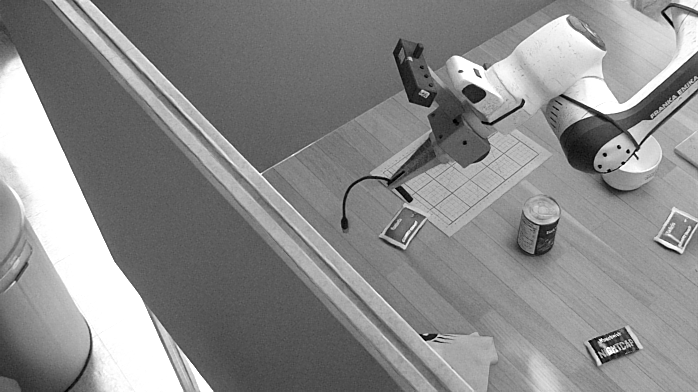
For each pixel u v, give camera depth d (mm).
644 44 1926
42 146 2756
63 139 1222
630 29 1962
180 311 1177
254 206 653
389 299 1476
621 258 1533
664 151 1707
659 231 1557
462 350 1381
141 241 1127
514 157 1692
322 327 627
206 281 902
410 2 1658
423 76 1064
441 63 1861
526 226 1485
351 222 1588
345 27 1572
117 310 2344
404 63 1091
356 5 1556
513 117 1114
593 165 1105
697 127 1752
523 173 1664
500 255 1538
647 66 1877
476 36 1890
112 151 948
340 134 1738
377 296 599
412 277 1506
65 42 842
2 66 3016
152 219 969
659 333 1430
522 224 1498
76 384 2195
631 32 1954
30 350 1988
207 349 1160
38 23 907
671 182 1653
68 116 1073
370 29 1625
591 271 1514
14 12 996
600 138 1083
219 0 1329
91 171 1162
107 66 759
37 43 978
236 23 1383
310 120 1670
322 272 613
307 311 637
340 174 1666
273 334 774
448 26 1794
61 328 2072
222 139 699
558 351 1408
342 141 1725
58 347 2077
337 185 1648
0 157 2724
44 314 1984
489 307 1465
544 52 1081
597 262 1527
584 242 1557
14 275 1837
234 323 899
